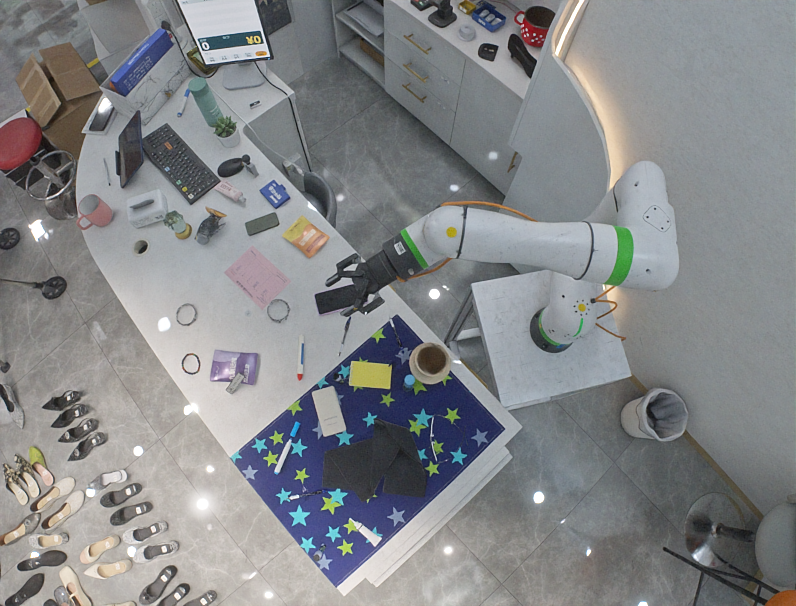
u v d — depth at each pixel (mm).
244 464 1279
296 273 1471
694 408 1941
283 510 1242
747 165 1042
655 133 1221
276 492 1258
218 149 1625
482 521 2048
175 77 1672
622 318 1977
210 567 1963
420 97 2481
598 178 1458
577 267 880
